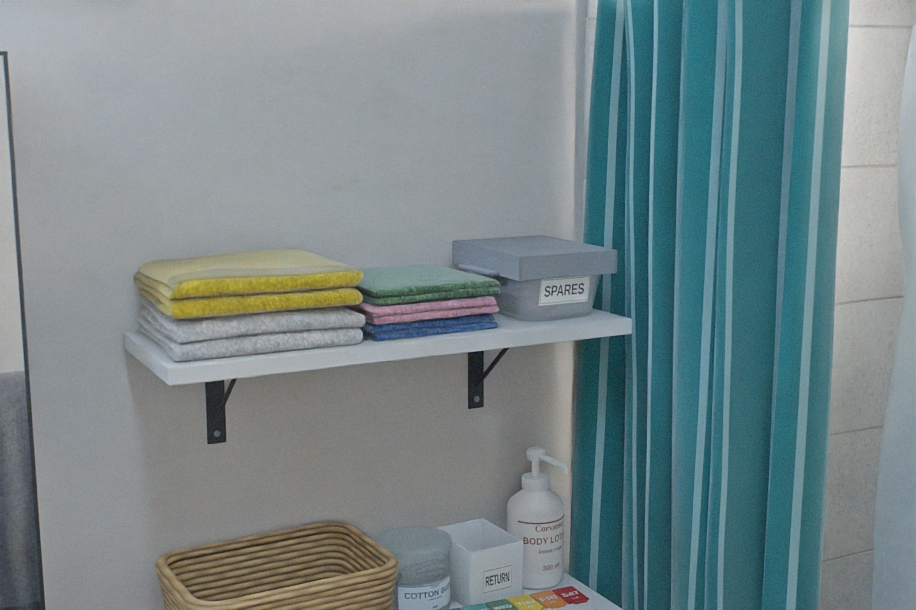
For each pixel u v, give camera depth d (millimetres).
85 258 1307
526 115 1528
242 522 1437
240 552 1416
